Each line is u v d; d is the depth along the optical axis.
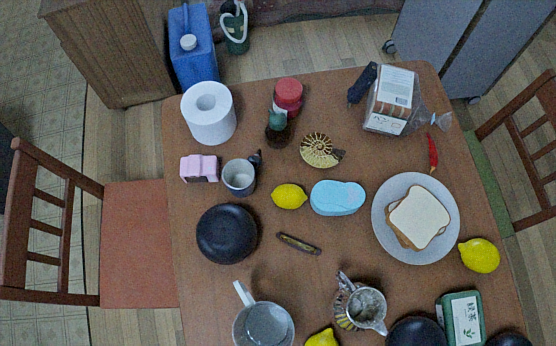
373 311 0.660
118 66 1.318
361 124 0.843
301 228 0.750
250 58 1.768
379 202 0.753
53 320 1.287
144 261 0.979
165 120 0.840
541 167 1.576
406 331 0.597
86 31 1.103
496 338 0.619
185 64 1.418
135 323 1.303
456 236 0.721
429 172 0.801
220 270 0.716
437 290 0.703
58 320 1.288
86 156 1.562
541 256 1.411
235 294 0.699
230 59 1.765
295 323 0.680
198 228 0.663
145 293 0.946
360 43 1.819
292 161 0.805
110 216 1.025
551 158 1.596
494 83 1.506
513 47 1.248
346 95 0.872
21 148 0.713
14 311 1.287
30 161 0.745
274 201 0.739
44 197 0.789
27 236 0.703
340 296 0.631
